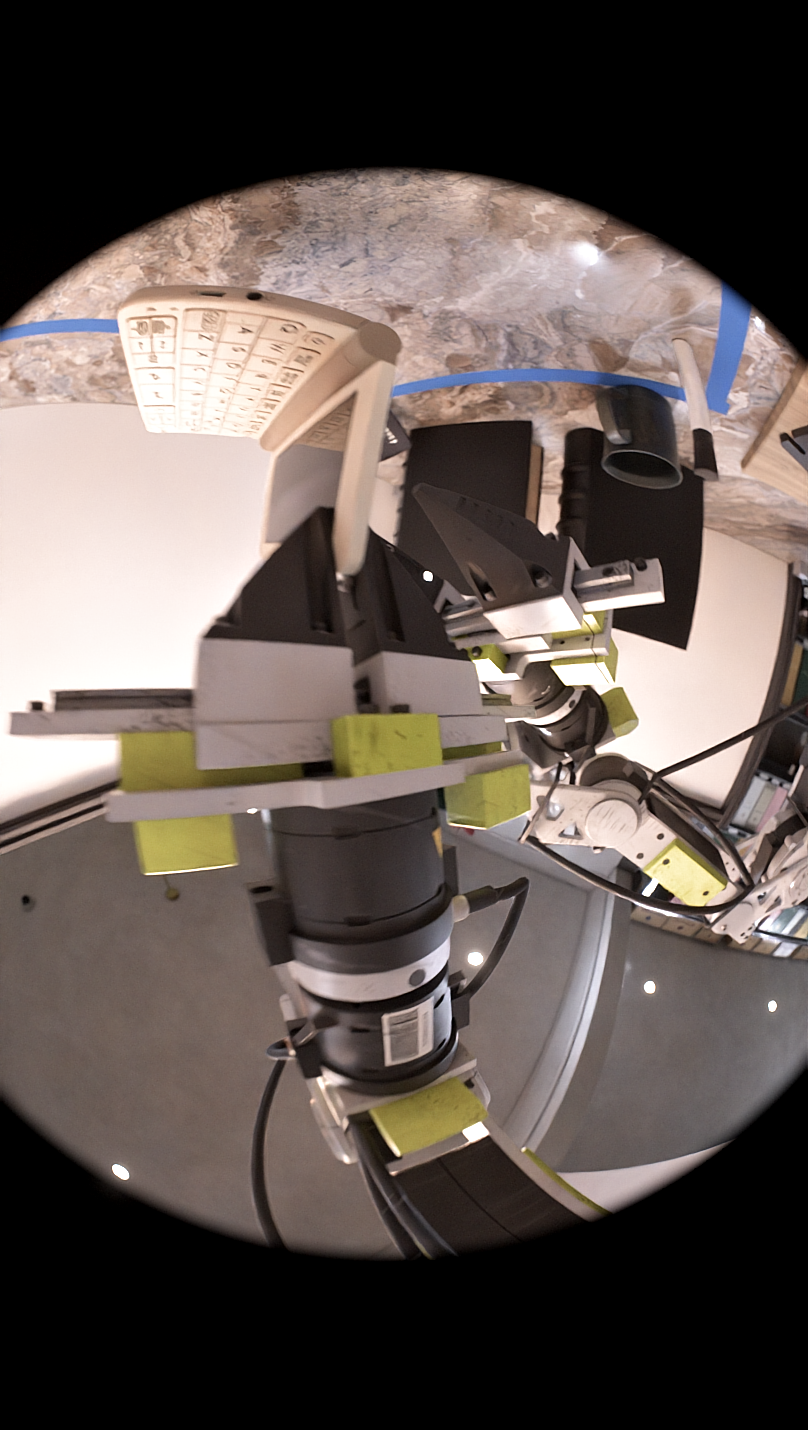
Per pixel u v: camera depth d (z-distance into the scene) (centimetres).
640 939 151.4
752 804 103.2
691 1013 83.6
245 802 7.1
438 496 12.2
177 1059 71.4
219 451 35.2
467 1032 110.6
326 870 7.8
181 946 132.3
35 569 21.5
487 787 11.1
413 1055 7.2
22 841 23.7
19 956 68.9
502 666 17.2
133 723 6.6
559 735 22.3
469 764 11.3
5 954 62.1
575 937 163.2
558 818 22.6
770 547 26.6
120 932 124.1
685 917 130.7
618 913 154.5
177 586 39.4
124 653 35.9
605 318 7.7
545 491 53.3
